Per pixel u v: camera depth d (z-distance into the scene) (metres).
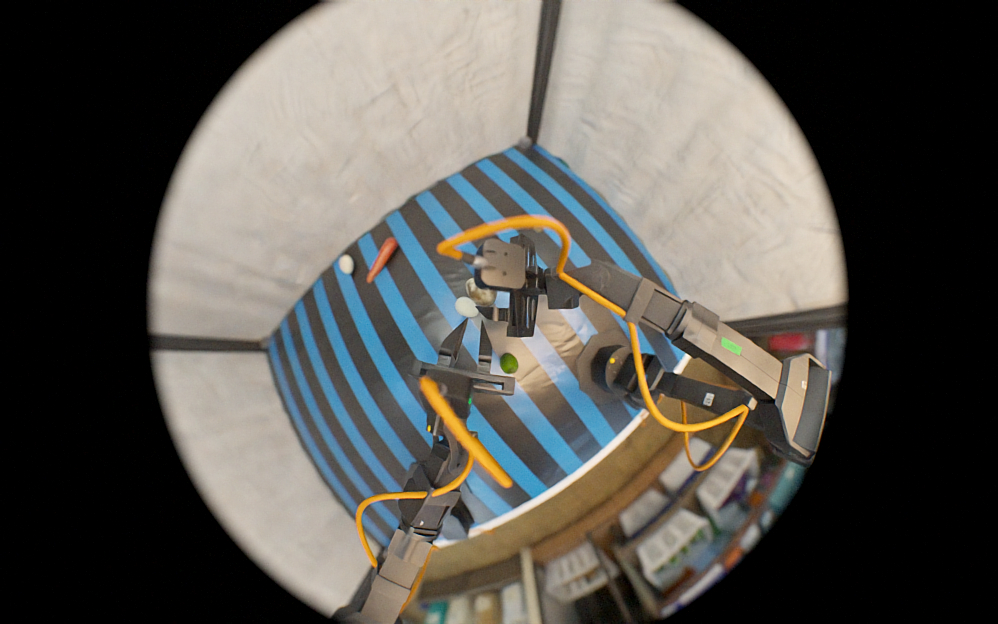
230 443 0.188
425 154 0.457
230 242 0.202
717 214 0.260
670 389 0.242
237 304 0.300
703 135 0.185
